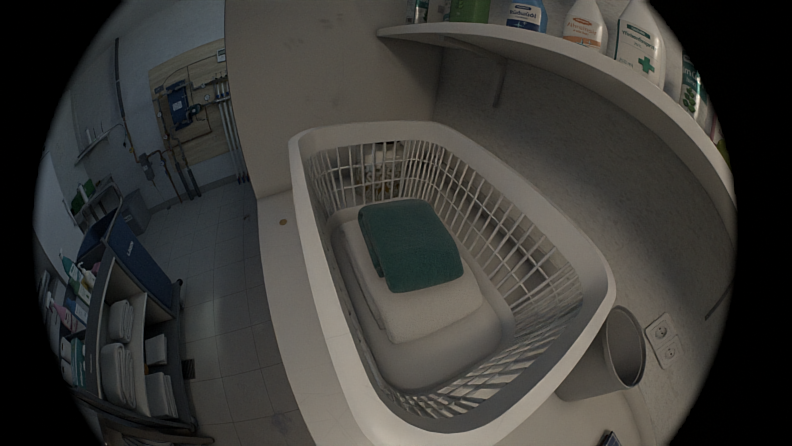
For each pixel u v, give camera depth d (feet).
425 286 1.280
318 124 2.005
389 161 1.815
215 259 4.949
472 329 1.368
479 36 0.788
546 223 1.033
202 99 4.768
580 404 0.846
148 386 1.630
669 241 0.542
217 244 5.317
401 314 1.251
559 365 0.417
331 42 1.444
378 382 0.681
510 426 0.322
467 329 1.368
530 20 0.662
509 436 0.817
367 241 1.478
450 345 1.287
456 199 2.447
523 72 1.272
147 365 2.024
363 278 1.405
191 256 4.882
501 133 1.775
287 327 1.301
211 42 3.515
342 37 1.445
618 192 0.925
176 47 2.776
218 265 4.833
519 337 1.106
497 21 1.162
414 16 1.248
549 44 0.488
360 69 1.764
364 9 1.285
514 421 0.330
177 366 2.411
